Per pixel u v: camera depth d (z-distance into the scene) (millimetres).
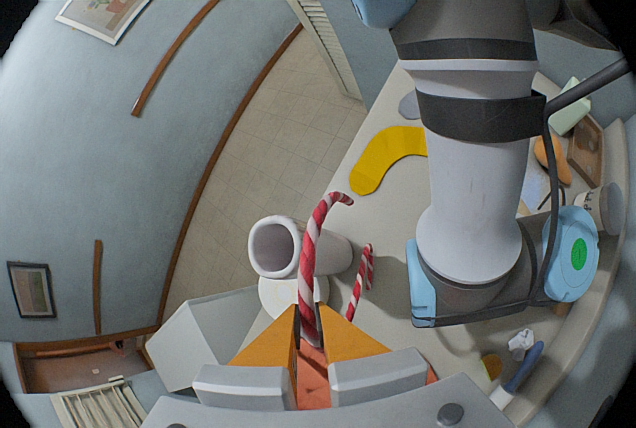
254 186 1638
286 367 58
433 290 150
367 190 390
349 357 61
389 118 387
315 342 117
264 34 1432
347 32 571
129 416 511
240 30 1247
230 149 1793
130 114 988
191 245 1890
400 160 374
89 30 369
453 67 55
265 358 64
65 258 867
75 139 707
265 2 1196
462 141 78
